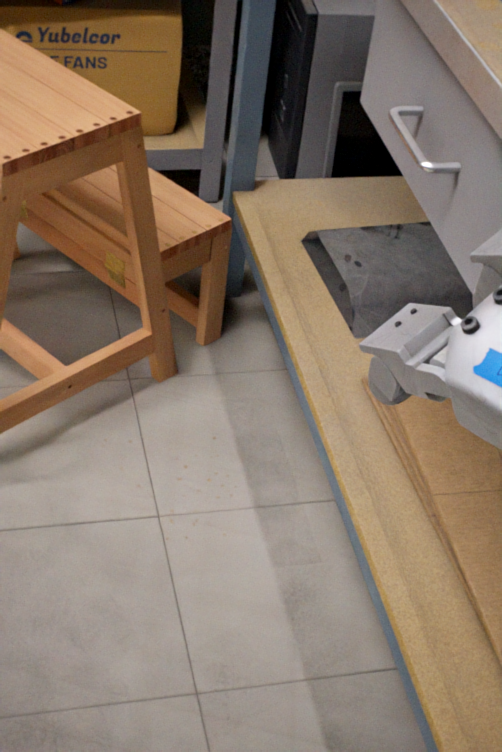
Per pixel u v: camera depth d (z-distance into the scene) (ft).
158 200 6.185
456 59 3.208
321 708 4.880
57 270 6.974
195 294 6.924
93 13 6.887
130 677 4.903
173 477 5.792
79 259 6.288
